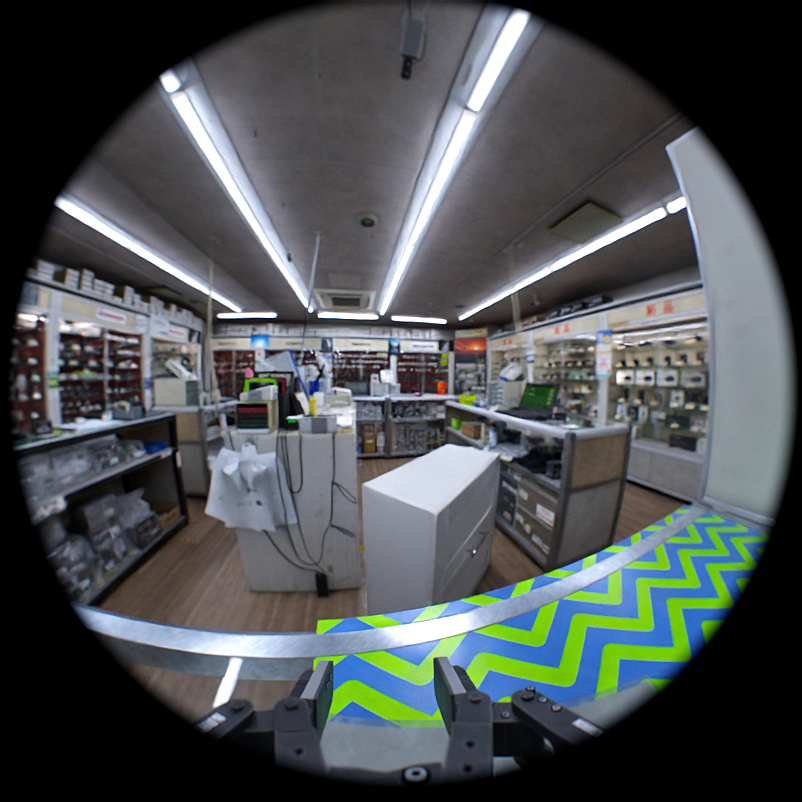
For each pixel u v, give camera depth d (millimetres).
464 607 235
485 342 5423
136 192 1020
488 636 194
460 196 1477
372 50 569
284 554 1080
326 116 863
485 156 1110
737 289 271
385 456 3397
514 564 1312
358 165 1208
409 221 1767
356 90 742
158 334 2826
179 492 1487
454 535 849
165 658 138
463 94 737
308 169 1204
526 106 766
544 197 1379
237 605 934
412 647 187
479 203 1535
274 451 1056
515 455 1736
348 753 92
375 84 718
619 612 188
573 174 1123
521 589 252
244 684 571
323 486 1109
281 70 603
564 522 1130
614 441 1198
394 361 5461
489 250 2206
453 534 840
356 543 1155
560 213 1516
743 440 281
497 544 1526
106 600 693
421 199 1489
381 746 99
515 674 150
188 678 524
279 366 1632
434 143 1038
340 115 866
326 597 1079
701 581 185
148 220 1333
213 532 1484
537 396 1777
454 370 6264
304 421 1094
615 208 1322
